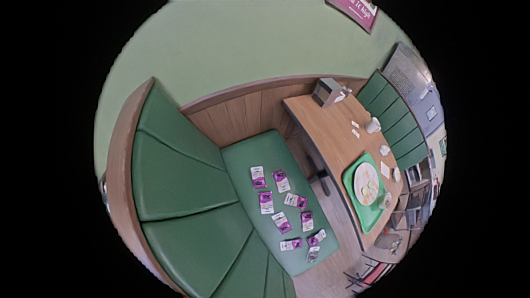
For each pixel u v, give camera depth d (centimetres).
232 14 14.4
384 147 49.4
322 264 67.2
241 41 24.8
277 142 79.2
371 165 44.4
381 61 52.6
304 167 120.8
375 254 56.0
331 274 55.4
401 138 62.8
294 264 42.2
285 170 71.1
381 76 62.1
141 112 13.8
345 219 95.2
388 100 66.7
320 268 64.0
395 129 68.3
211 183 38.3
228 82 38.0
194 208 21.3
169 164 19.9
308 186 68.6
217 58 26.8
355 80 71.3
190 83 29.2
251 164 70.6
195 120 44.8
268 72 42.0
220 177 50.3
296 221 57.2
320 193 109.2
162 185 14.7
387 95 65.5
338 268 59.6
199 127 50.0
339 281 43.0
